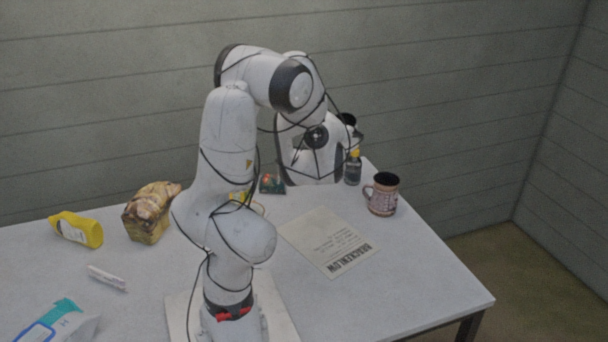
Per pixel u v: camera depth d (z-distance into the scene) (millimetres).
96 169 1624
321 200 1646
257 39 1592
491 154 2411
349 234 1497
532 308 2267
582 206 2331
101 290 1278
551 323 2194
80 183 1629
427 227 1540
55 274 1320
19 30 1305
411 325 1212
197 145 1726
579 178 2317
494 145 2381
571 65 2239
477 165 2416
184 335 1148
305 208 1606
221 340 1053
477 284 1336
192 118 1659
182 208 966
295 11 1589
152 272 1340
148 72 1511
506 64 2104
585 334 2145
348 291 1302
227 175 885
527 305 2282
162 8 1421
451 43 1919
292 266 1376
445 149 2255
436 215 2513
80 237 1386
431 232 1520
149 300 1255
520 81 2199
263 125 1788
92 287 1286
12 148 1474
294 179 1235
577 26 2146
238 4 1503
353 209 1609
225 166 877
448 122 2163
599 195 2229
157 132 1637
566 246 2470
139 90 1531
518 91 2231
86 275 1321
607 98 2098
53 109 1458
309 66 968
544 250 2615
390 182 1585
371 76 1856
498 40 2008
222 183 891
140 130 1608
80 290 1275
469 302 1280
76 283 1296
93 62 1429
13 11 1274
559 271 2481
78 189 1638
